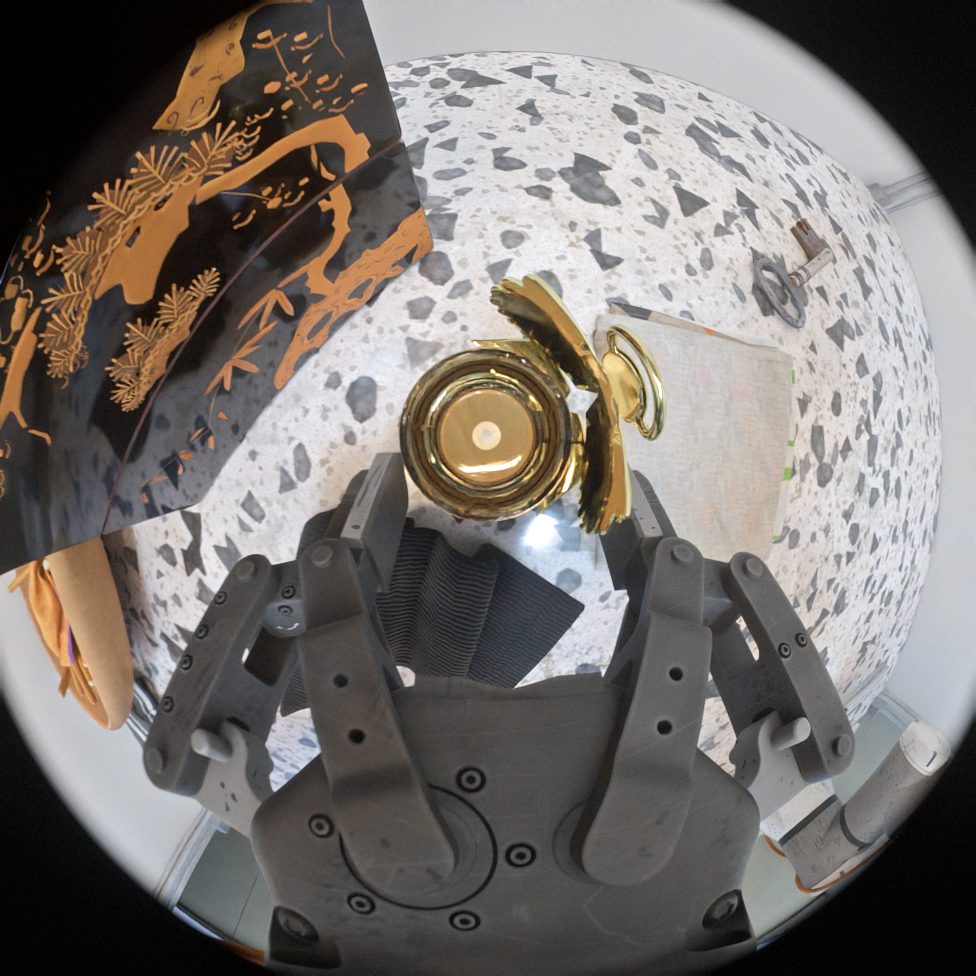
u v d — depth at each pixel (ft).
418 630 0.529
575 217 0.466
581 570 0.554
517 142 0.435
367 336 0.492
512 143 0.435
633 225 0.467
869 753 0.693
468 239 0.471
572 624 0.556
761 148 0.404
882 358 0.498
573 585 0.558
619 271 0.482
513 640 0.558
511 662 0.565
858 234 0.430
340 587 0.196
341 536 0.235
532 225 0.468
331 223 0.267
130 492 0.291
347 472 0.523
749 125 0.386
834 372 0.508
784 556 0.567
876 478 0.551
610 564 0.296
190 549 0.538
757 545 0.508
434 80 0.388
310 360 0.494
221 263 0.199
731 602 0.200
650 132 0.422
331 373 0.499
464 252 0.475
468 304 0.489
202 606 0.558
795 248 0.461
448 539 0.542
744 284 0.482
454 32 0.272
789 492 0.546
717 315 0.493
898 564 0.607
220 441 0.439
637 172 0.446
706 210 0.457
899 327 0.478
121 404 0.198
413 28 0.235
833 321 0.488
